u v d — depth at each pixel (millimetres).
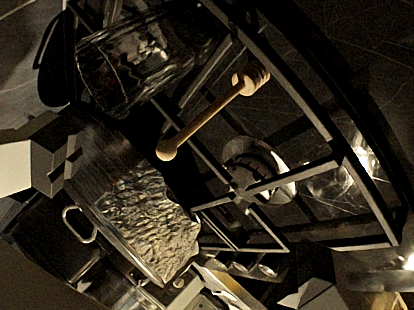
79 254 745
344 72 164
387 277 258
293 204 288
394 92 145
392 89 144
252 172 261
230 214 413
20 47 315
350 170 171
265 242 397
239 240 435
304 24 161
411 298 1475
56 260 705
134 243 340
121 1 203
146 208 352
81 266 738
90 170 331
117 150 354
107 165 342
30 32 308
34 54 359
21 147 57
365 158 186
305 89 166
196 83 224
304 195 266
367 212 216
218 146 315
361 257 259
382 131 169
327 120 167
